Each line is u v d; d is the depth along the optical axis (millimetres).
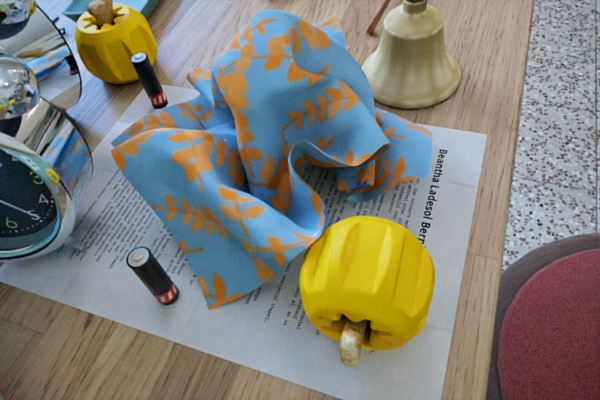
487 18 425
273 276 263
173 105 374
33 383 269
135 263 250
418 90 360
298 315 274
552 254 580
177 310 285
